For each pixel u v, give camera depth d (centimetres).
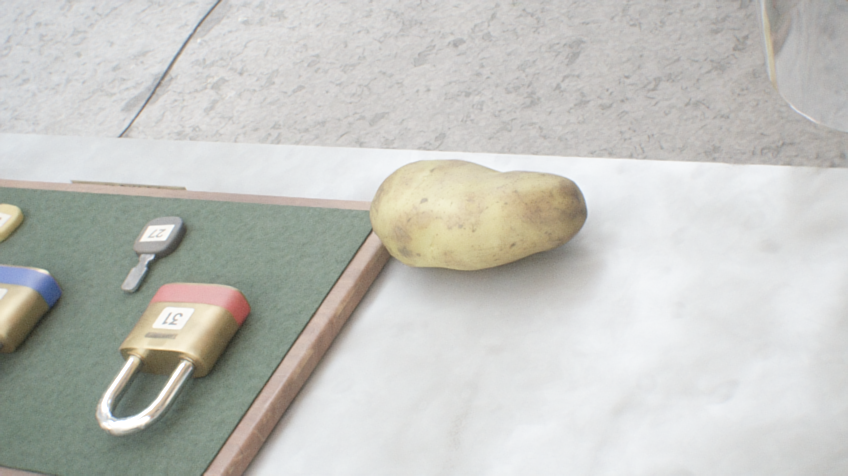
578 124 199.0
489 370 89.6
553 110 202.3
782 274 87.0
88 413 96.2
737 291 87.3
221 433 91.3
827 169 90.9
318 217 100.8
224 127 223.8
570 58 207.9
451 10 223.6
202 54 237.5
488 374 89.5
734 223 90.6
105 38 249.6
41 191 112.8
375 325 95.0
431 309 94.3
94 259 105.7
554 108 202.5
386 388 91.4
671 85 197.9
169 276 102.0
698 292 88.2
